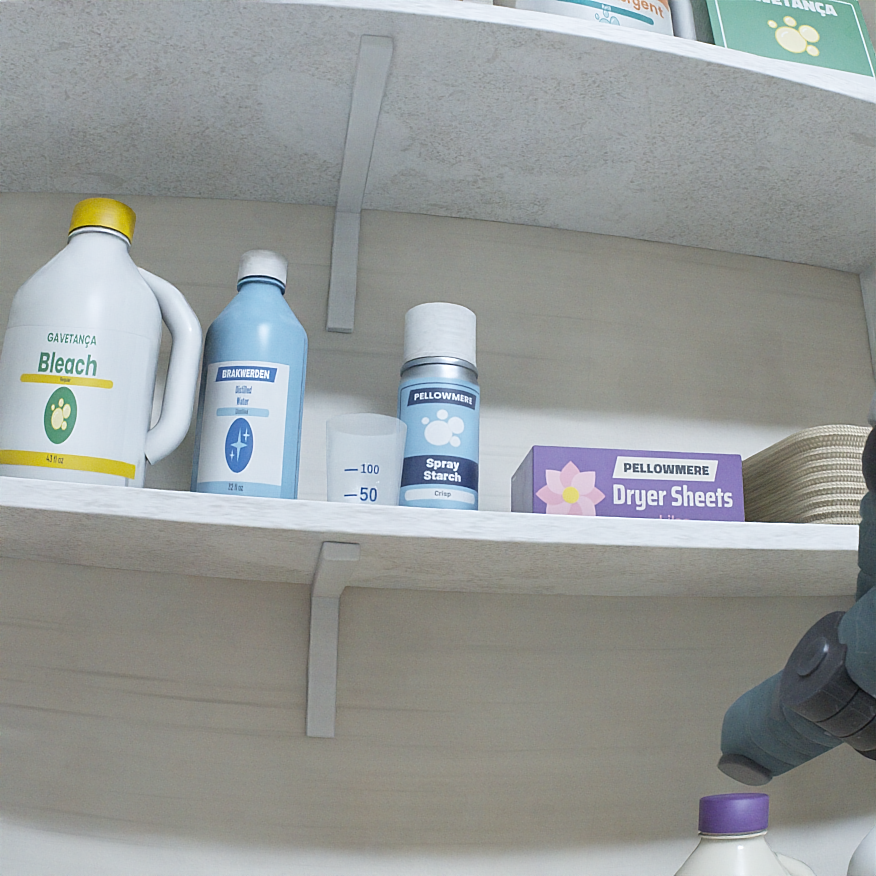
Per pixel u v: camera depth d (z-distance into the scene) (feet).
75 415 2.146
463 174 2.798
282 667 2.585
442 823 2.518
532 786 2.583
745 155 2.591
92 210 2.340
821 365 3.116
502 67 2.287
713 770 2.664
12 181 2.799
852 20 2.846
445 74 2.326
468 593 2.721
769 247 3.120
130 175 2.802
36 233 2.842
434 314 2.563
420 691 2.621
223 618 2.600
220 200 2.962
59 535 2.100
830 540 2.042
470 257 3.027
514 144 2.630
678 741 2.677
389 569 2.338
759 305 3.144
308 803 2.484
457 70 2.308
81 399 2.160
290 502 1.894
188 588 2.609
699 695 2.726
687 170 2.700
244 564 2.358
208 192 2.915
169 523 1.874
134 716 2.481
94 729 2.452
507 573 2.354
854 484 2.283
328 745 2.540
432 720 2.602
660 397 2.985
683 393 3.001
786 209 2.863
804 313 3.166
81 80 2.313
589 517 1.976
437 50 2.231
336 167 2.776
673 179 2.755
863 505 0.464
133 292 2.274
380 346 2.896
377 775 2.535
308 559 2.232
